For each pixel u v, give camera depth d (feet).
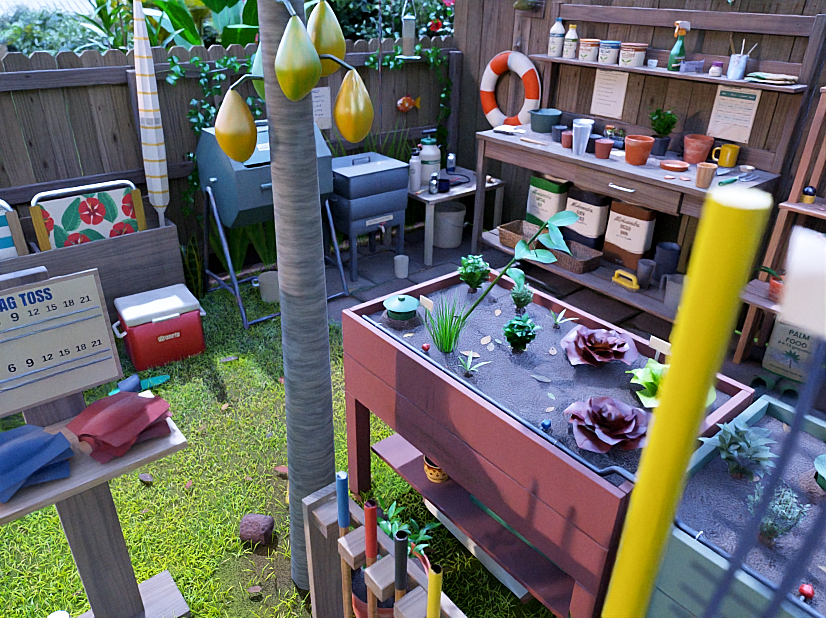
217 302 11.442
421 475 6.721
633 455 4.526
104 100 9.975
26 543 6.458
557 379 5.387
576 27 11.614
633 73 11.006
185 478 7.423
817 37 8.555
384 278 12.565
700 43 9.976
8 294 3.995
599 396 5.184
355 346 6.174
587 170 9.990
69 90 9.613
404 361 5.540
